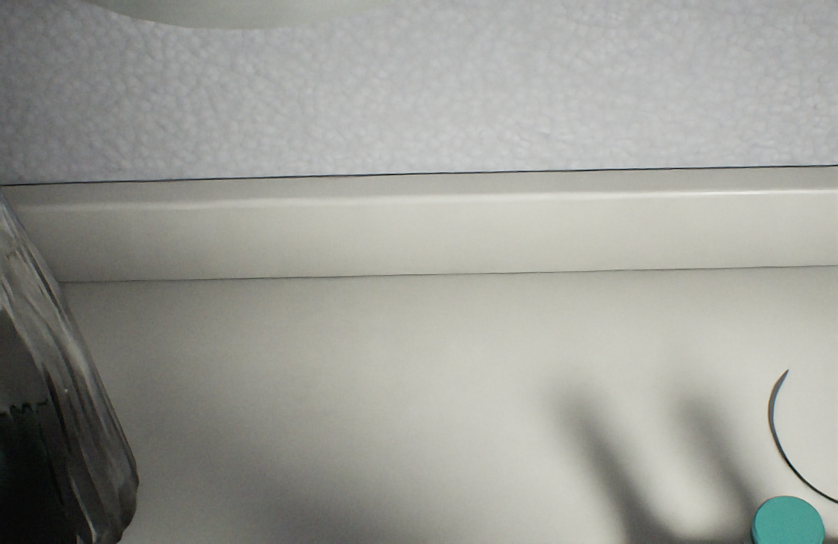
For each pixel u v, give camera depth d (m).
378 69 0.541
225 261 0.604
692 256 0.602
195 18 0.327
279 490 0.552
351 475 0.555
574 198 0.573
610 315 0.597
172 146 0.574
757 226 0.586
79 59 0.537
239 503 0.549
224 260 0.604
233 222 0.585
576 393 0.574
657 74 0.543
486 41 0.530
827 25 0.522
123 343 0.597
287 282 0.614
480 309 0.601
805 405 0.566
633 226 0.586
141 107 0.557
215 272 0.610
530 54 0.535
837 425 0.560
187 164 0.583
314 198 0.576
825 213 0.580
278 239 0.593
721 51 0.533
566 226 0.586
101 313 0.607
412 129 0.567
